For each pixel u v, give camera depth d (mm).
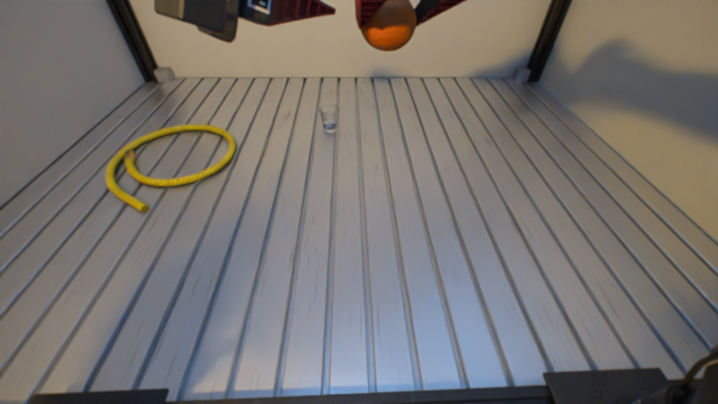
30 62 628
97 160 679
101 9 811
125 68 894
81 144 723
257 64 994
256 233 535
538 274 484
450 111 872
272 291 455
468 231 546
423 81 1033
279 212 573
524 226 557
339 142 747
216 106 871
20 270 474
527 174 668
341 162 689
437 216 572
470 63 1020
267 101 899
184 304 438
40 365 377
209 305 442
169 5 165
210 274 474
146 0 862
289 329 426
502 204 598
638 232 551
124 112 838
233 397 356
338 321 423
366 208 584
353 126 803
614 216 579
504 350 399
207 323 430
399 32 328
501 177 659
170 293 450
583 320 430
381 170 670
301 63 997
